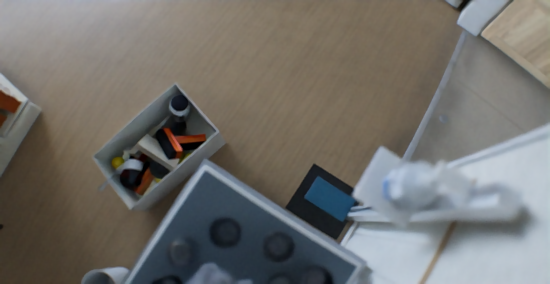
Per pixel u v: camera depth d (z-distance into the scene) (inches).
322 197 51.26
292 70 62.19
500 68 62.99
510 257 14.80
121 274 49.93
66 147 58.89
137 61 62.73
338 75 62.02
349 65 62.49
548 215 13.61
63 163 58.19
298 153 58.76
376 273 32.37
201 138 57.07
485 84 62.04
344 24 64.52
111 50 63.37
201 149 51.67
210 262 31.98
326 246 32.51
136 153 52.80
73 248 54.67
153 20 64.81
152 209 56.51
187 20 64.70
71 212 56.15
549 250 12.31
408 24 64.80
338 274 31.73
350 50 63.21
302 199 56.79
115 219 56.03
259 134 59.49
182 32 64.07
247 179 57.75
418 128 59.81
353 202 51.08
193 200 33.33
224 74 62.00
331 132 59.60
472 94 61.49
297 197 56.86
